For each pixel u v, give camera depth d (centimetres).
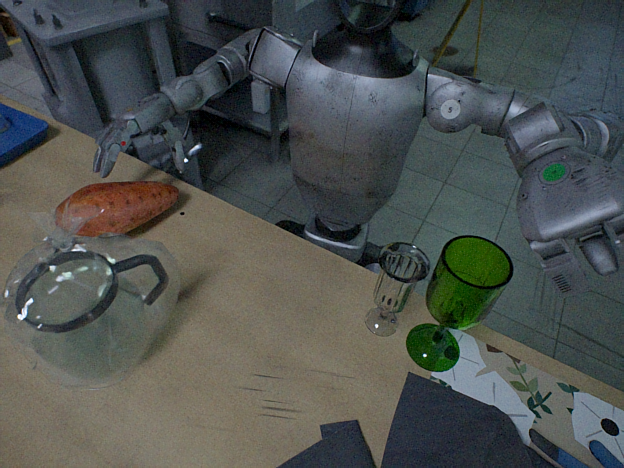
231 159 219.3
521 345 59.2
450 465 47.5
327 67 56.8
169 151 167.1
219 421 50.7
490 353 58.0
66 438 48.7
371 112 57.1
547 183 36.4
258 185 206.7
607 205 32.4
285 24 169.2
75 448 48.0
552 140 37.2
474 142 238.9
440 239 187.8
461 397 53.6
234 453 48.4
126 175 79.7
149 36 144.1
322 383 54.4
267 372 55.0
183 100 68.1
